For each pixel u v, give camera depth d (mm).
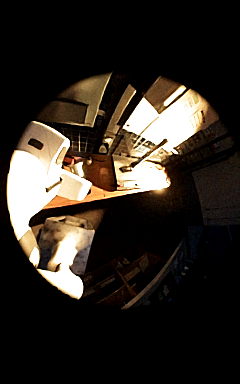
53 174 80
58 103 160
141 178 682
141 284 553
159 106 255
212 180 1879
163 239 1410
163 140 397
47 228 375
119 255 1158
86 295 465
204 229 7352
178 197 2484
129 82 168
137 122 371
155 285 514
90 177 481
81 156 468
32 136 53
